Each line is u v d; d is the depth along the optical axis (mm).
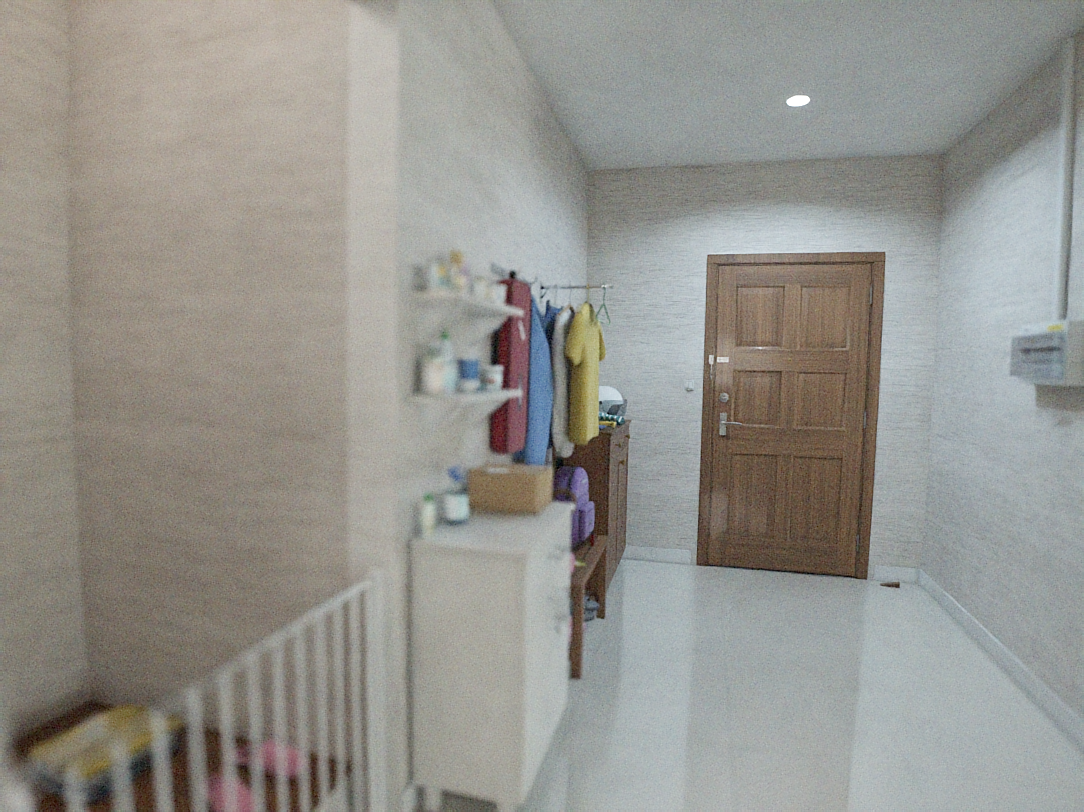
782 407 3971
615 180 4139
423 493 1832
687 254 4055
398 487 1678
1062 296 2341
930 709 2371
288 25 1657
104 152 1843
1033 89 2592
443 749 1742
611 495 3481
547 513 2047
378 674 1686
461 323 2075
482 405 2162
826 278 3855
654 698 2458
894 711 2360
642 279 4138
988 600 2893
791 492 3992
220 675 1127
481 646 1691
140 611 1921
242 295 1746
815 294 3881
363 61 1608
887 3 2146
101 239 1865
